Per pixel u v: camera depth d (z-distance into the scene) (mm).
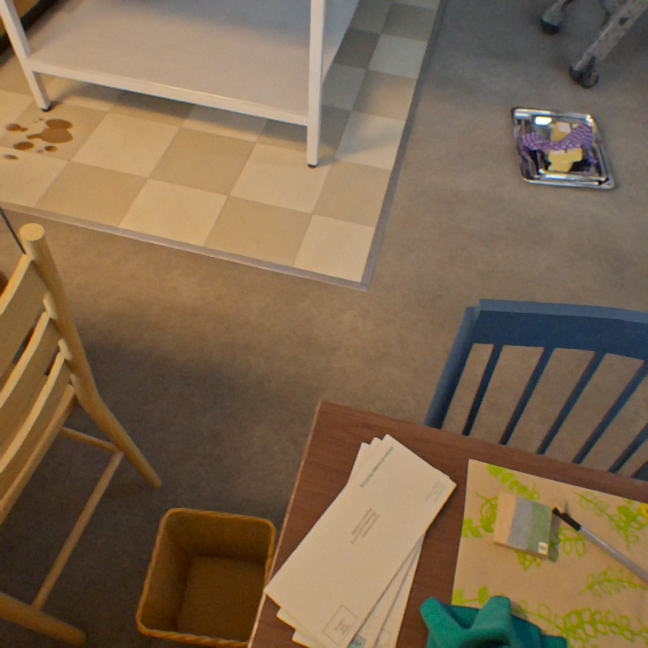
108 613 1304
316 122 2007
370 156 2230
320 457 748
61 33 2205
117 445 1259
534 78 2577
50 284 791
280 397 1629
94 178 2096
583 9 2945
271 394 1633
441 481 731
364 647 624
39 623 1095
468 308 770
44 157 2147
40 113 2291
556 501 716
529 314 737
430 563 680
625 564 680
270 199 2074
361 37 2706
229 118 2324
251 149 2224
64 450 1515
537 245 2003
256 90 2054
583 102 2490
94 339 1711
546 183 2157
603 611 658
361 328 1774
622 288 1910
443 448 762
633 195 2169
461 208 2090
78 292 1805
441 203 2100
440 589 664
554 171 2222
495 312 736
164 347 1705
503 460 756
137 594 1329
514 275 1921
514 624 641
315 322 1779
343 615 639
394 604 652
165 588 1199
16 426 1076
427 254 1957
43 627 1111
